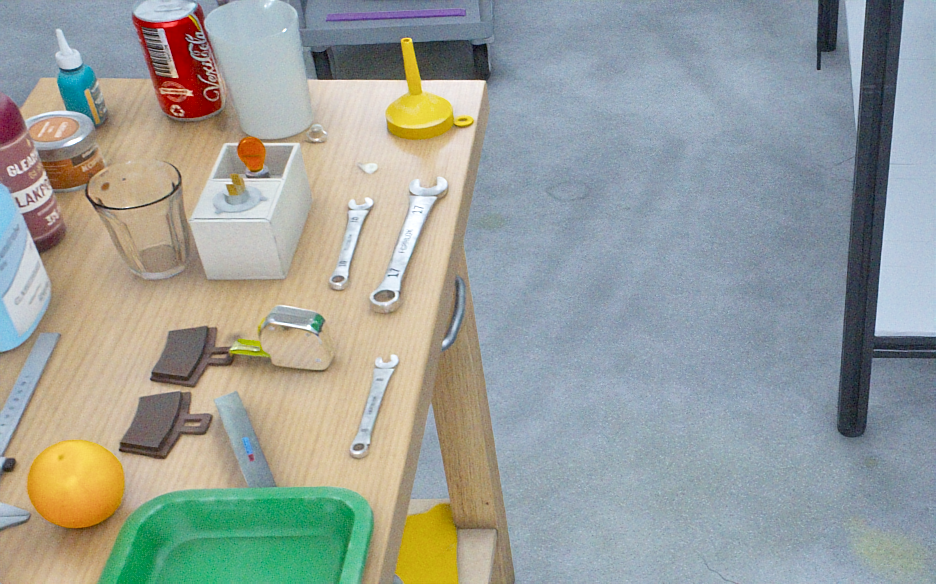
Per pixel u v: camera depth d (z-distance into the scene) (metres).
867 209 2.086
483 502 1.945
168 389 1.211
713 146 3.050
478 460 1.891
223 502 1.077
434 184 1.448
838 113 3.158
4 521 1.093
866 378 2.293
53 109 1.539
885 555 2.186
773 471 2.319
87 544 1.081
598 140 3.062
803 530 2.222
